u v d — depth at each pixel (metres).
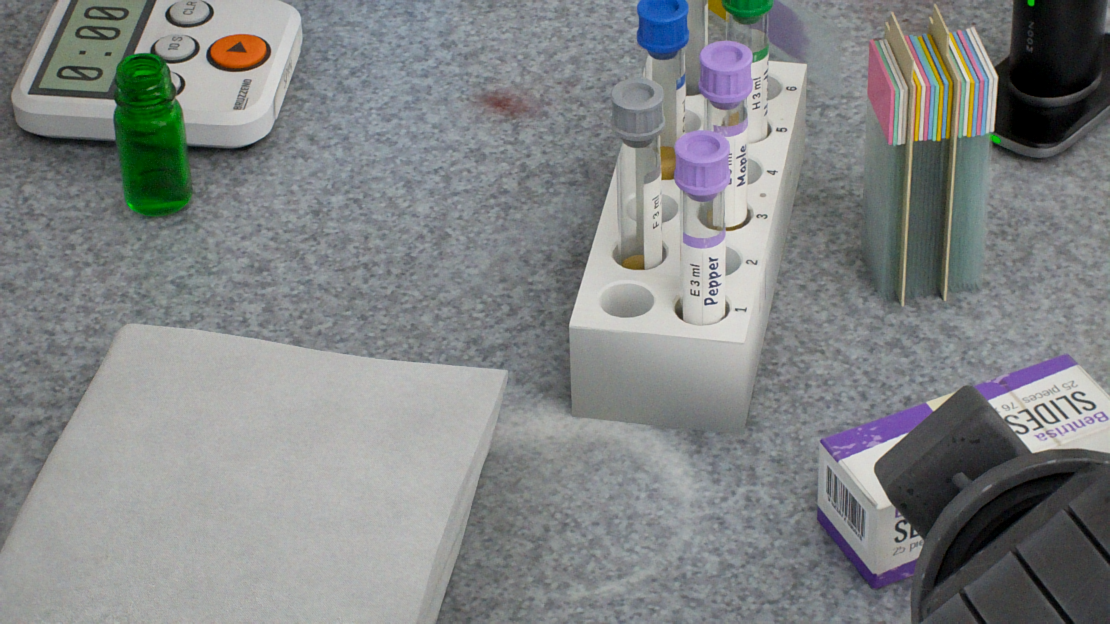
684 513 0.871
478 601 0.846
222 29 1.036
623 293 0.900
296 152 1.010
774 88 0.978
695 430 0.898
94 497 0.839
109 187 0.998
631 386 0.893
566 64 1.044
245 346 0.886
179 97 1.006
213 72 1.017
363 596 0.806
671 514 0.870
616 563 0.856
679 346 0.880
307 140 1.015
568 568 0.855
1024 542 0.624
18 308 0.951
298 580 0.811
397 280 0.956
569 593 0.847
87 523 0.831
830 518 0.857
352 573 0.812
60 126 1.008
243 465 0.847
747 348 0.885
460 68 1.044
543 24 1.063
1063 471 0.677
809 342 0.927
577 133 1.013
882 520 0.829
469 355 0.927
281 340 0.935
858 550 0.845
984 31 1.051
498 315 0.941
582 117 1.020
